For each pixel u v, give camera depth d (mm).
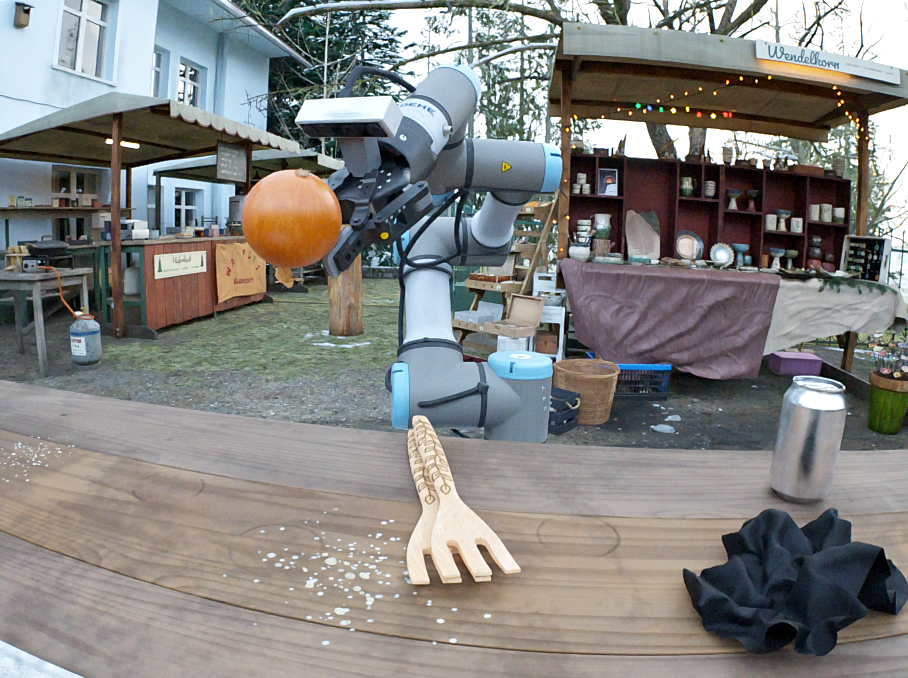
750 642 267
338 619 319
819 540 353
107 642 268
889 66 2288
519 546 411
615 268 3275
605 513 461
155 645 274
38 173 5802
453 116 537
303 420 2870
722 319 3198
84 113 4338
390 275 11144
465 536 401
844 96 3223
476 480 530
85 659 250
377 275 11193
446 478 485
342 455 582
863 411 2966
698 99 3915
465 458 584
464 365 737
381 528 436
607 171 3803
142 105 4221
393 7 4879
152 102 4204
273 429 648
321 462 561
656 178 3871
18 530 367
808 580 280
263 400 3172
